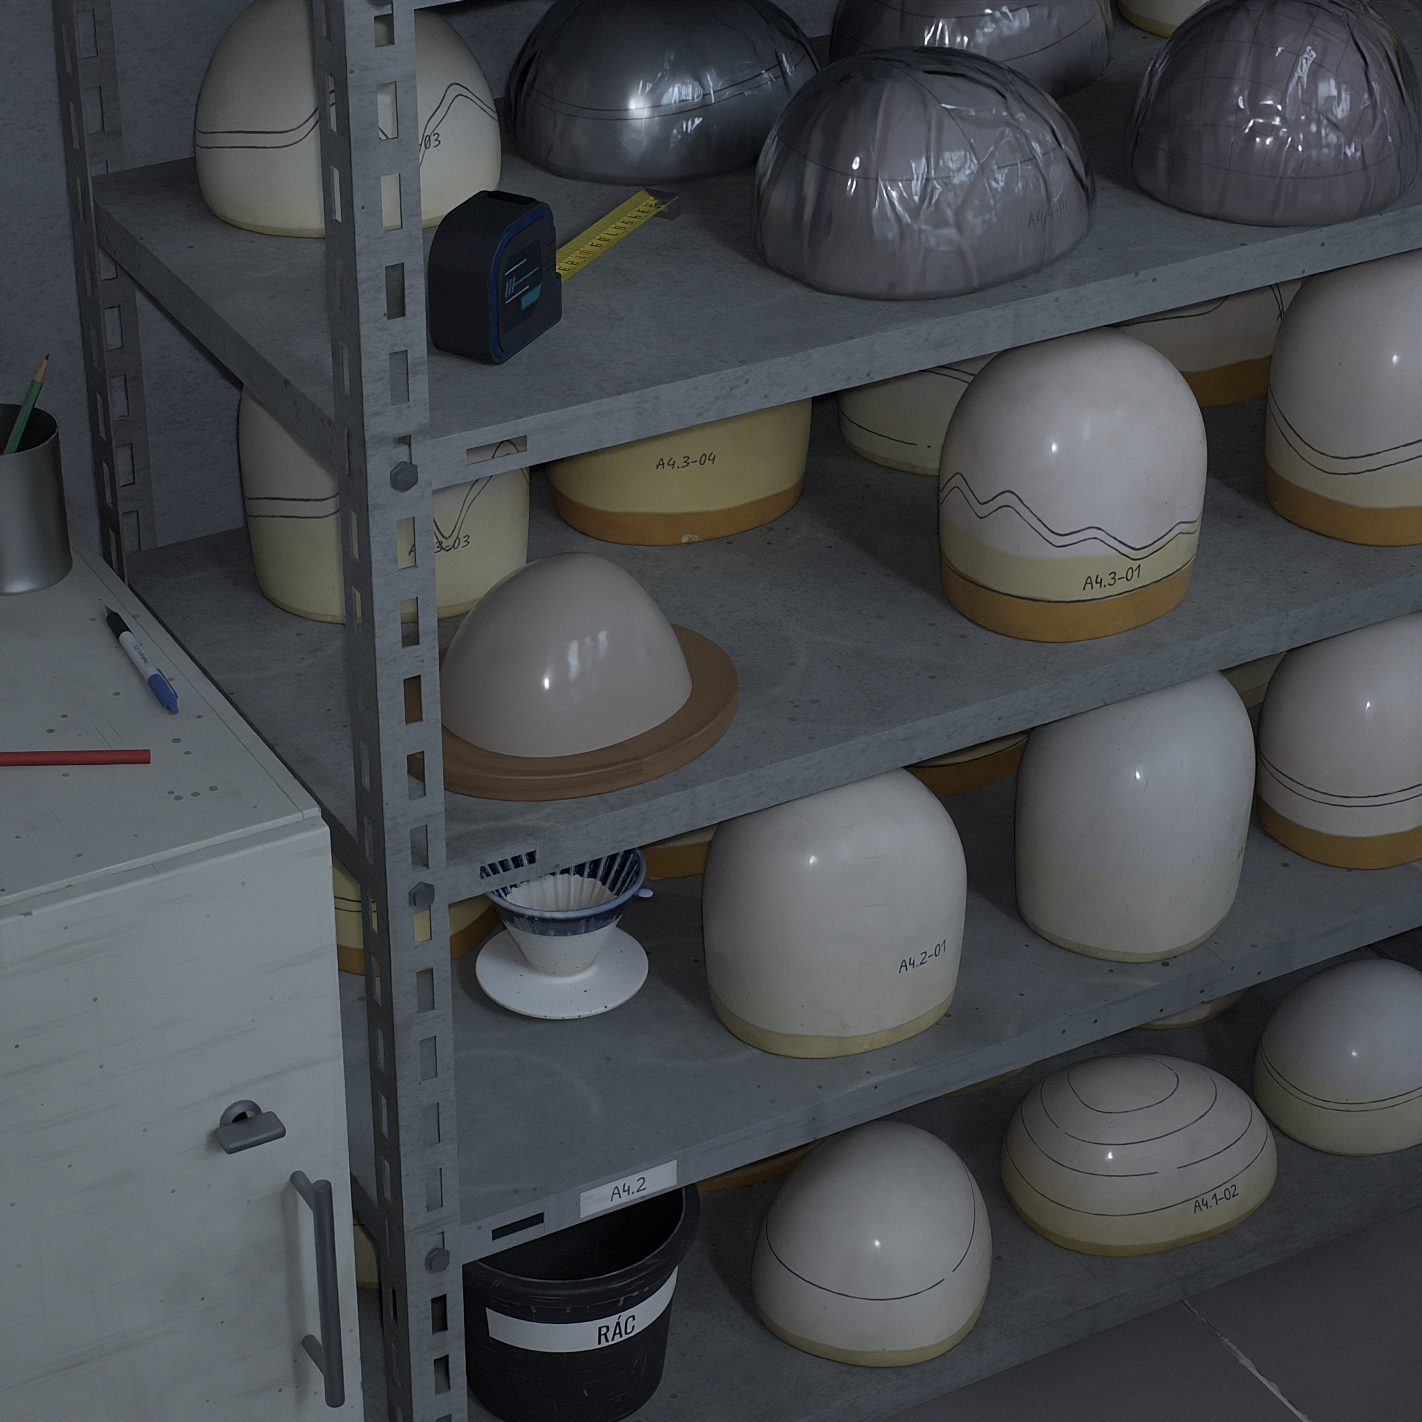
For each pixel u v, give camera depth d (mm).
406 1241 2124
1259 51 2106
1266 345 2524
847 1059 2299
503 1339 2335
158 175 2188
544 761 2068
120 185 2173
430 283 1927
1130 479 2184
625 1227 2453
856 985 2269
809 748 2118
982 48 2263
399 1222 2123
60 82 2146
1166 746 2333
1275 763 2500
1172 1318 2615
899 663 2208
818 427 2502
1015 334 2042
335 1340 2074
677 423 1946
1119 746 2335
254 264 2068
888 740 2141
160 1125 1987
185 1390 2091
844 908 2240
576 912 2272
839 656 2215
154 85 2299
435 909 2015
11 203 2286
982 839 2532
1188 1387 2549
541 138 2196
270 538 2230
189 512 2464
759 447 2328
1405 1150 2659
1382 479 2318
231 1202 2041
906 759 2156
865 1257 2413
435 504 2203
